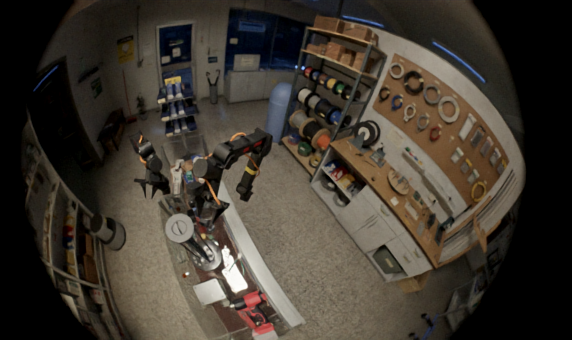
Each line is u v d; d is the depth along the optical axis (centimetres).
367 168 145.4
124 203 144.9
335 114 179.5
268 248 154.6
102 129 174.7
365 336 69.8
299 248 158.9
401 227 105.0
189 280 110.6
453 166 84.7
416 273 82.8
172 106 139.5
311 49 163.6
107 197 138.8
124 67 194.3
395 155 152.0
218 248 64.6
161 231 139.3
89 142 130.6
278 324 92.3
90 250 61.6
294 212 193.0
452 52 81.6
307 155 248.4
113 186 154.5
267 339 32.6
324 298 115.9
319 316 99.7
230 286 86.8
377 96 150.7
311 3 245.3
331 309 105.4
